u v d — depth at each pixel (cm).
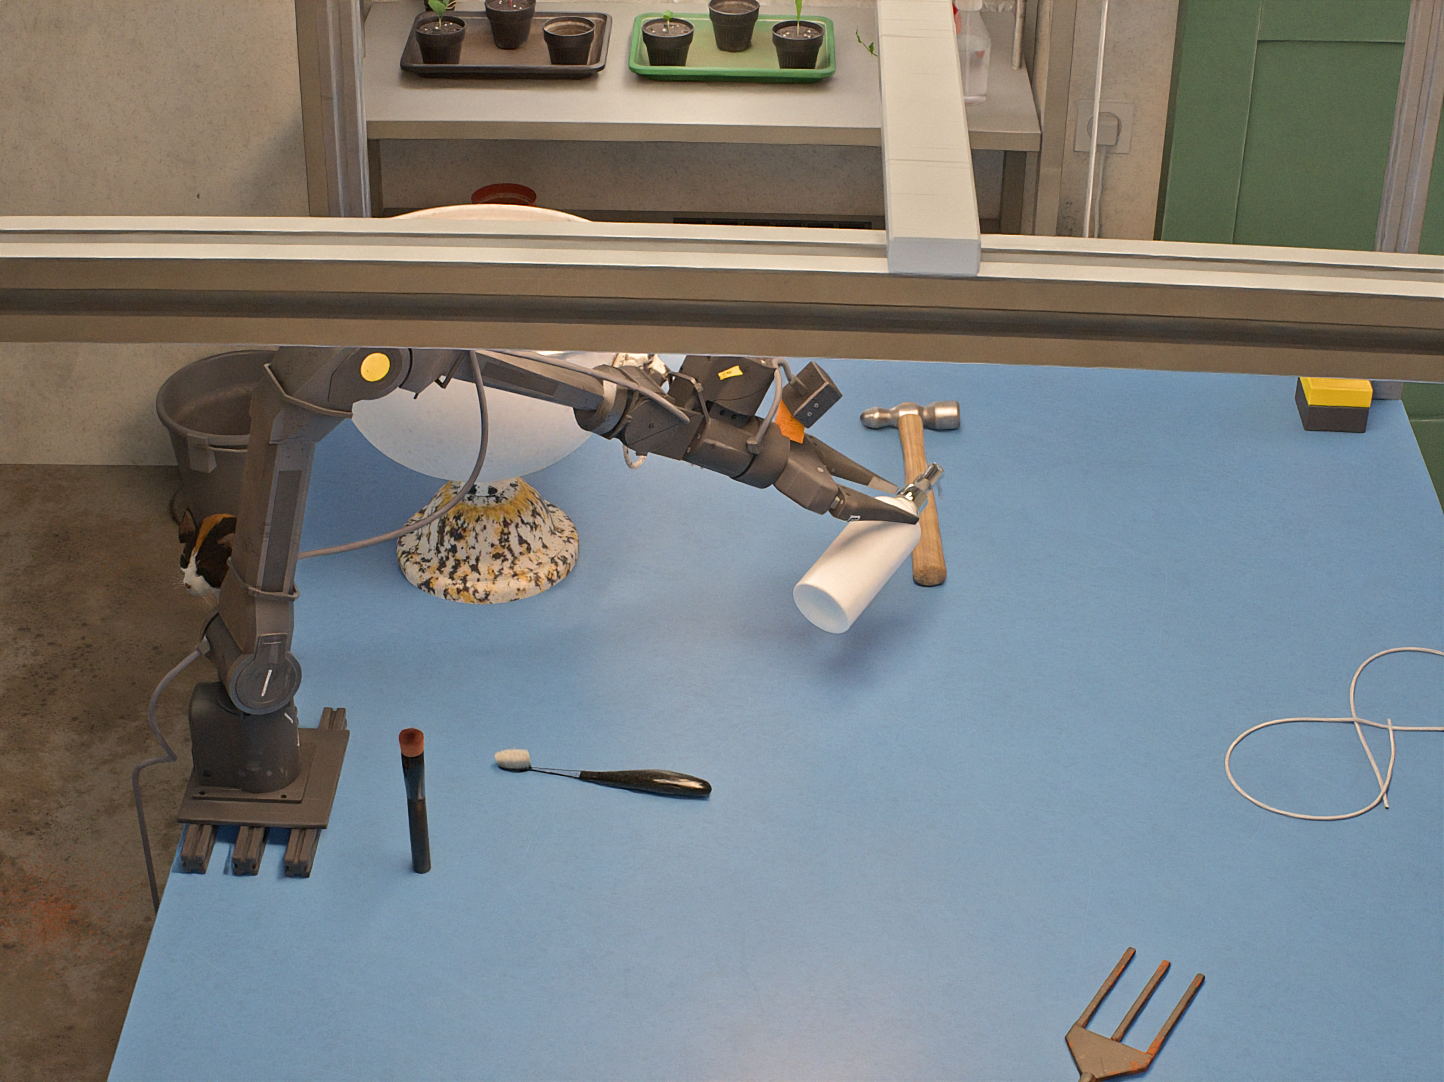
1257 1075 184.1
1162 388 268.1
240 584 193.3
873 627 230.4
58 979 293.5
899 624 230.9
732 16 322.4
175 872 199.9
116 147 356.7
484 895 198.9
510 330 98.3
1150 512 247.7
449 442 216.2
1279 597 236.0
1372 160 338.5
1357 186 340.8
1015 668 225.7
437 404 212.8
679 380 207.3
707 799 209.5
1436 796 211.8
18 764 327.0
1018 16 320.9
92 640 350.5
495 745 214.7
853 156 358.4
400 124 308.1
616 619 230.4
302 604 231.2
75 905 304.5
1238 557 241.5
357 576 235.2
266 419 187.0
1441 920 198.6
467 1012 187.9
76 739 331.8
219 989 188.9
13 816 318.1
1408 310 96.8
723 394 206.7
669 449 206.4
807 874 202.0
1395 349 98.0
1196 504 249.1
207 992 188.6
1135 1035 187.5
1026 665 226.1
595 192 361.9
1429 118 252.1
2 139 355.6
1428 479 254.5
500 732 216.2
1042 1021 188.6
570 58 317.6
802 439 212.8
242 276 97.0
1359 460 257.1
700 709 219.6
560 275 96.8
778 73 315.9
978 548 241.6
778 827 206.7
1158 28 346.1
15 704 337.7
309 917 196.0
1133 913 198.9
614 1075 182.9
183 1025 185.5
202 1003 187.6
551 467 251.8
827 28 328.6
